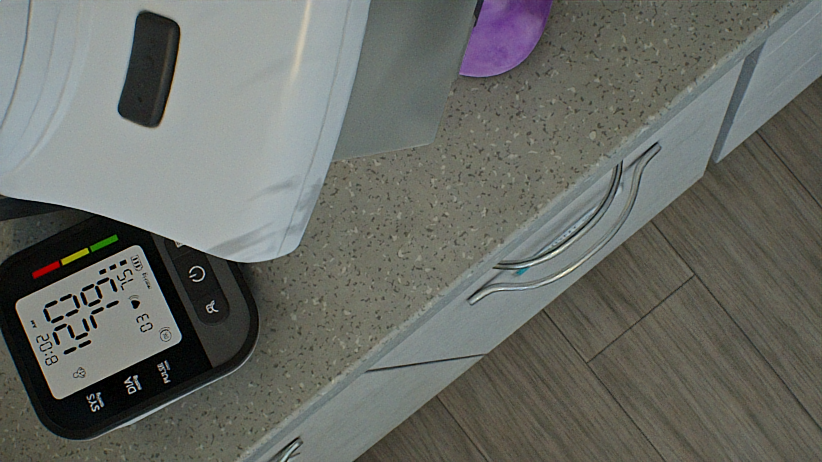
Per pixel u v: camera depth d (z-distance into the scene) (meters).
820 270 1.411
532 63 0.584
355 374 0.605
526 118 0.582
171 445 0.606
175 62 0.194
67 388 0.556
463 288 0.605
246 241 0.201
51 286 0.568
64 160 0.206
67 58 0.195
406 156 0.593
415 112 0.291
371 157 0.597
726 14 0.565
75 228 0.577
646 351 1.449
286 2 0.185
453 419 1.493
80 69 0.198
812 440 1.393
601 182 0.790
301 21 0.185
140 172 0.202
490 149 0.584
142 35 0.191
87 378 0.558
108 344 0.564
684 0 0.570
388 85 0.273
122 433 0.613
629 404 1.447
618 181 0.656
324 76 0.191
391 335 0.587
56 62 0.193
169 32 0.190
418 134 0.298
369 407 1.005
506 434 1.476
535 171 0.578
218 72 0.191
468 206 0.584
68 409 0.553
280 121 0.192
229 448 0.599
